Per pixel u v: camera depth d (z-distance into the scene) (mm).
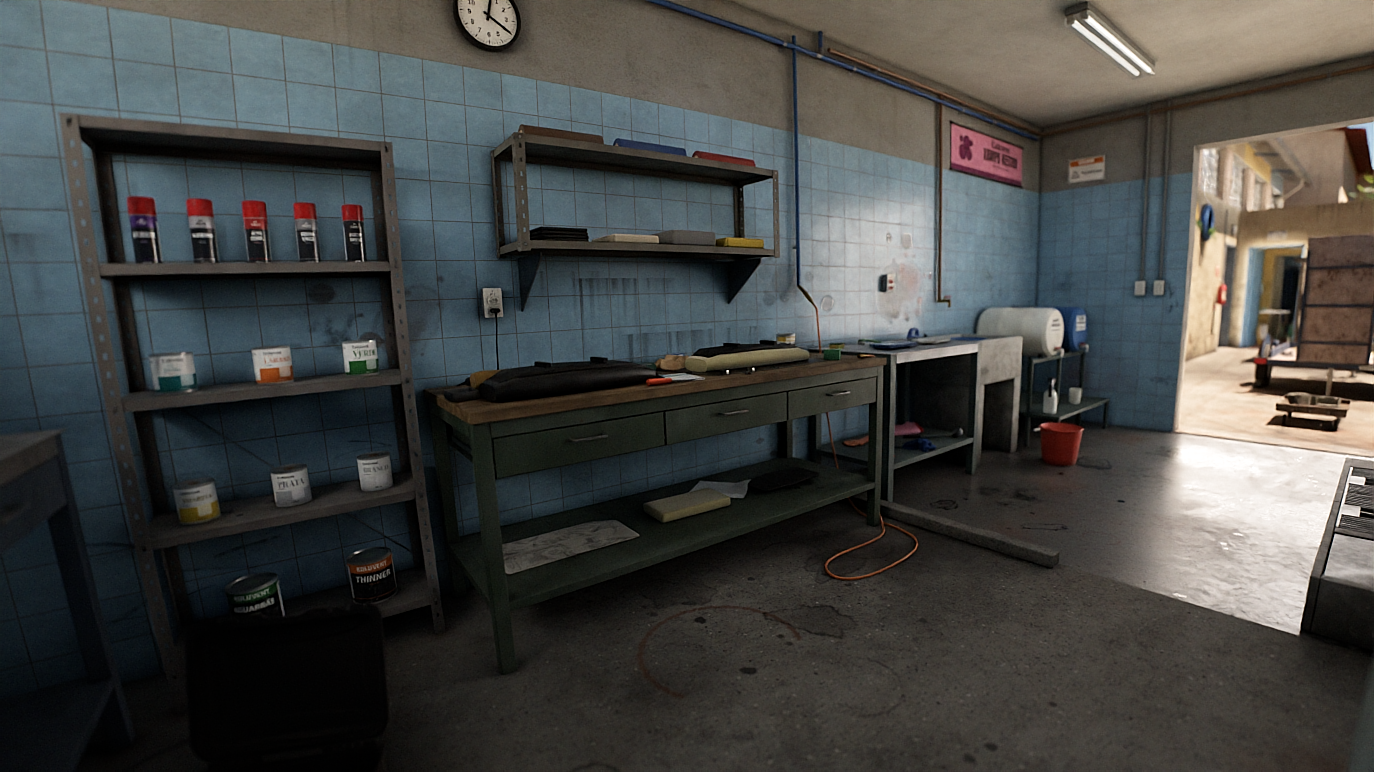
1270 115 3762
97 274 1363
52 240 1490
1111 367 4833
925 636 1911
